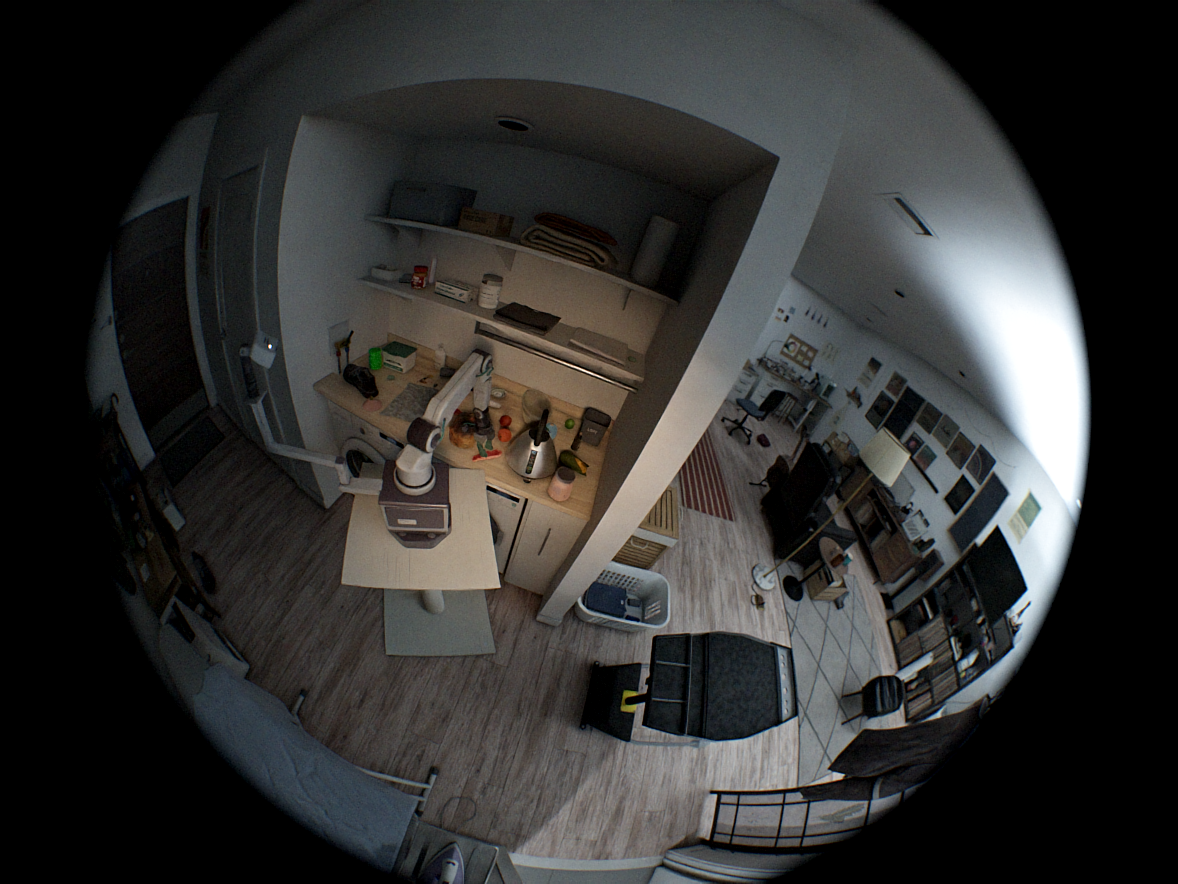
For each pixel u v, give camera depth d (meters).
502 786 0.636
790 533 2.409
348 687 0.776
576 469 1.357
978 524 1.231
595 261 1.082
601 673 1.264
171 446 0.879
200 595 0.479
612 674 1.250
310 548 1.267
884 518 2.722
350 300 1.260
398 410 1.293
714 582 2.105
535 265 1.378
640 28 0.289
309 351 1.100
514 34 0.321
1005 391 0.801
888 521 2.747
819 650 1.603
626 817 0.543
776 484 2.900
